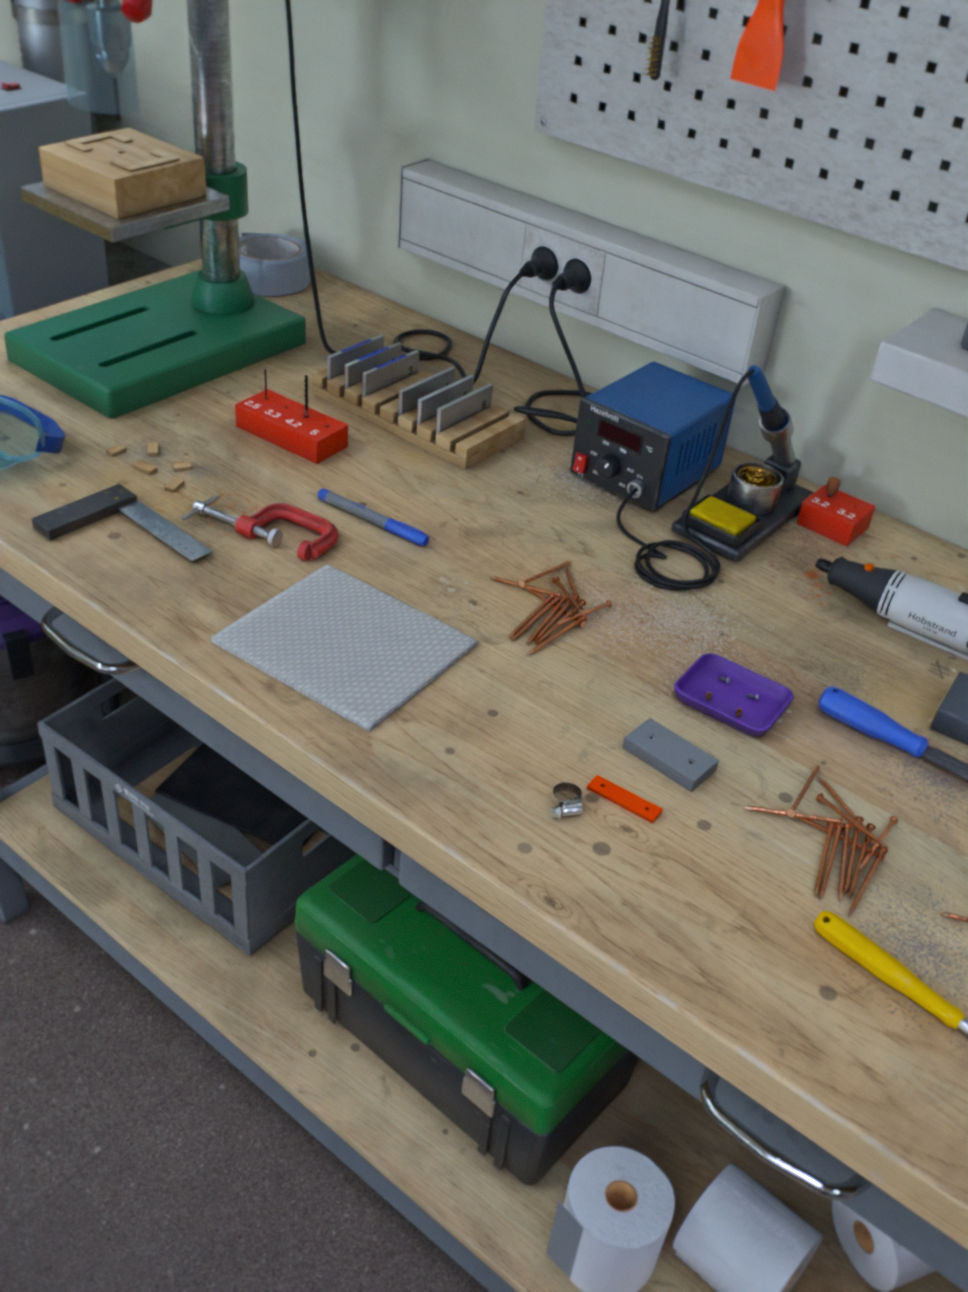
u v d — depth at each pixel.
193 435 1.361
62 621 1.300
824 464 1.376
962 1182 0.744
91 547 1.182
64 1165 1.632
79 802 1.724
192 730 1.220
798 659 1.134
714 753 1.026
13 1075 1.726
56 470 1.283
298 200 1.722
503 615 1.150
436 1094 1.449
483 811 0.953
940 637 1.149
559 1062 1.326
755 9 1.143
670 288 1.343
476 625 1.135
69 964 1.877
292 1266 1.554
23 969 1.863
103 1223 1.577
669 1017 0.836
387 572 1.189
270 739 1.015
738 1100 0.921
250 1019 1.545
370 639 1.099
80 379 1.377
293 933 1.653
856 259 1.248
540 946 0.897
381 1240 1.589
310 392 1.460
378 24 1.499
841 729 1.062
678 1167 1.437
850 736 1.056
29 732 2.111
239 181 1.444
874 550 1.290
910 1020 0.833
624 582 1.208
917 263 1.210
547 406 1.481
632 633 1.145
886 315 1.254
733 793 0.991
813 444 1.374
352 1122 1.448
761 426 1.260
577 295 1.424
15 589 1.340
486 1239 1.353
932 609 1.143
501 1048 1.336
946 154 1.127
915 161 1.147
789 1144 0.905
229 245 1.493
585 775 0.993
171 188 1.338
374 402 1.399
